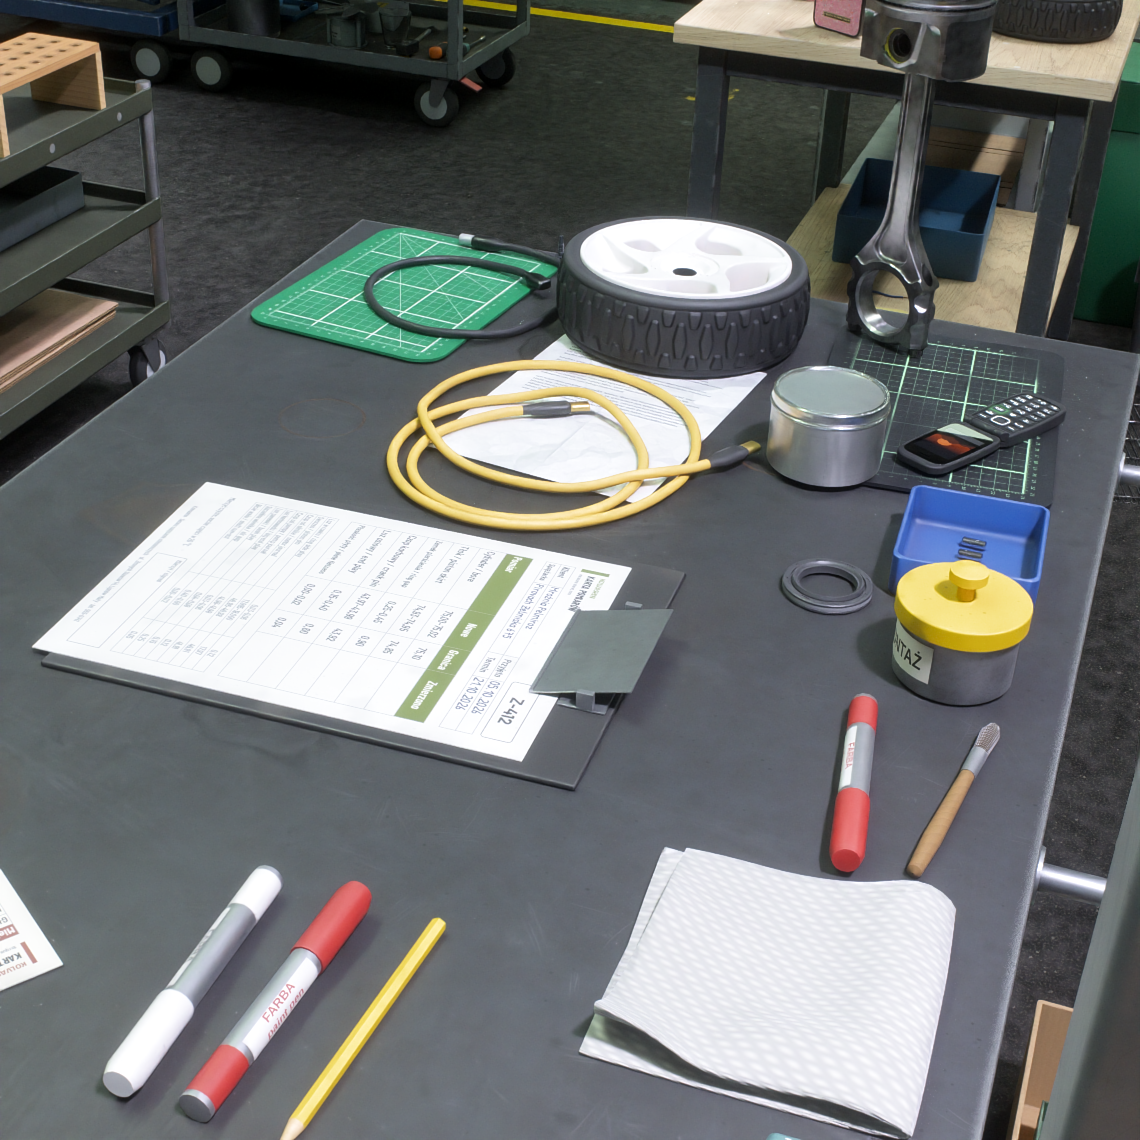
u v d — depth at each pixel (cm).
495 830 90.1
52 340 295.4
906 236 136.3
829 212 341.8
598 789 93.2
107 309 307.0
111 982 80.0
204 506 115.8
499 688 99.8
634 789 93.4
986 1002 81.2
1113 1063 19.8
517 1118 74.3
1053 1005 177.9
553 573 110.5
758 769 95.2
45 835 88.4
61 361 294.5
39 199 290.7
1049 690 102.7
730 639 105.9
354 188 414.3
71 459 121.5
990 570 103.6
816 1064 75.3
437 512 116.5
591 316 136.0
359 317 142.7
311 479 120.5
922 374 137.7
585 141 450.6
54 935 82.4
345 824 90.0
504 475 120.2
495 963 82.0
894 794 93.9
